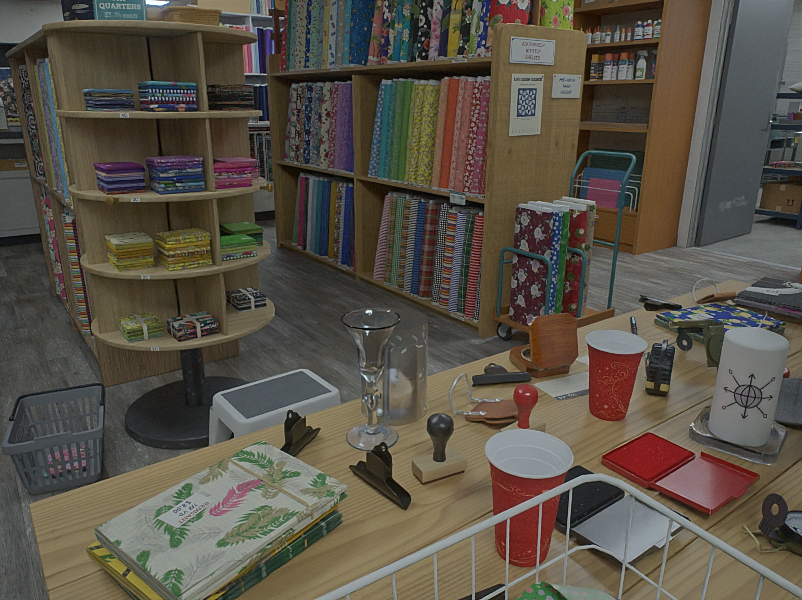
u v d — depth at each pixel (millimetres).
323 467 717
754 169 5445
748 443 749
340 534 607
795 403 865
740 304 1260
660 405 870
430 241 3470
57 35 1758
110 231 1976
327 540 599
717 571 562
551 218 2722
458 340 3116
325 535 605
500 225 2995
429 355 2930
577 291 2968
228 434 2070
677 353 1050
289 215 5022
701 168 4941
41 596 1497
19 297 3742
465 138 3062
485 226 2993
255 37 1957
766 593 537
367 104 3807
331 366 2802
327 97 4124
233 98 2033
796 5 9032
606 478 483
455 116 3109
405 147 3486
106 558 533
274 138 4777
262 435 784
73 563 566
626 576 555
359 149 3856
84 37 1798
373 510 643
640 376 961
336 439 776
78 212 2350
